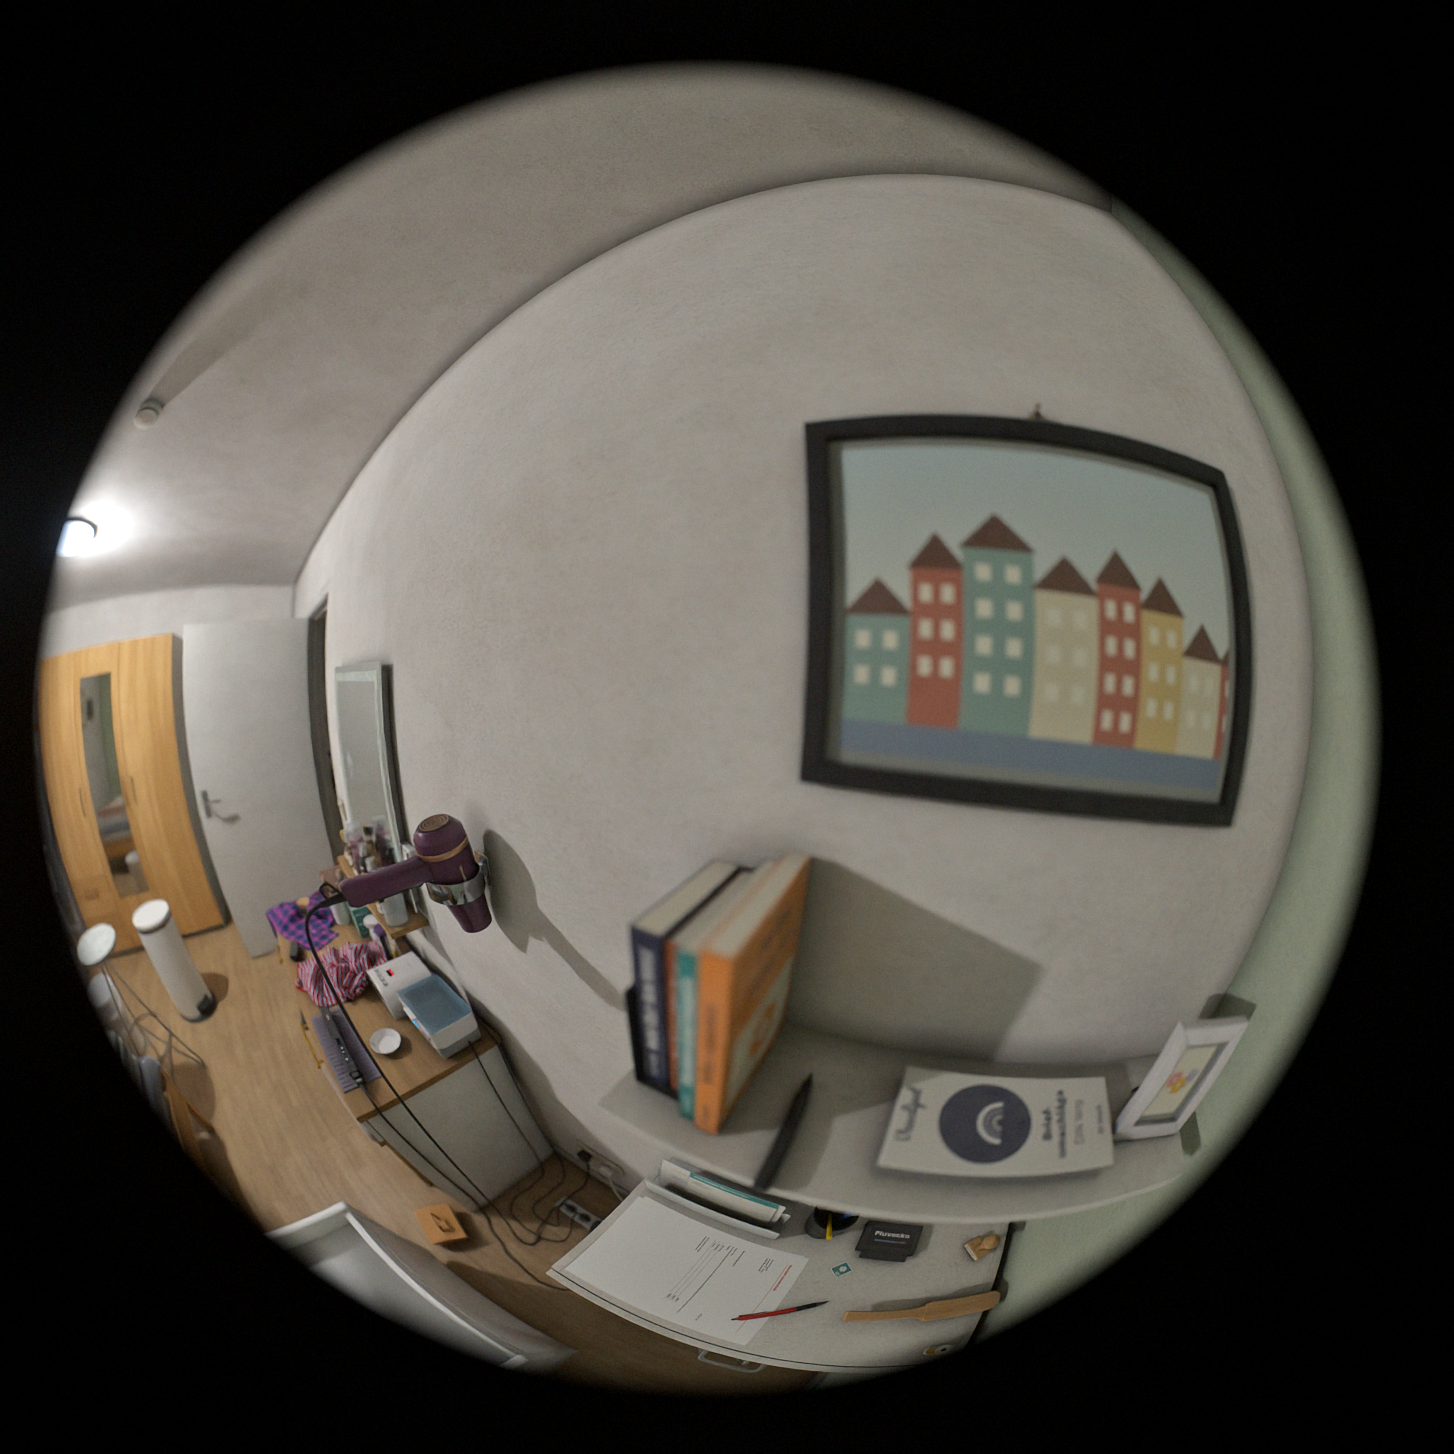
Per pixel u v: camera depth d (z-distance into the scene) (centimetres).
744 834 36.3
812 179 17.2
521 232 25.8
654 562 37.5
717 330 30.3
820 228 21.1
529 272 36.7
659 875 41.8
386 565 73.9
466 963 75.5
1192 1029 8.5
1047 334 15.2
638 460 37.0
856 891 31.8
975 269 15.6
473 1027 69.1
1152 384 10.6
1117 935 19.9
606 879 45.8
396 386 58.7
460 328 47.1
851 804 31.4
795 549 30.9
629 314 35.0
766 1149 20.9
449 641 58.2
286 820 151.3
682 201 24.3
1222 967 11.5
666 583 37.1
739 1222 29.6
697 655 36.4
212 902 112.4
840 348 25.4
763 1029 27.9
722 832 37.4
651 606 38.2
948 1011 28.1
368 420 67.7
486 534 50.9
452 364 58.5
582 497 41.1
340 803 123.4
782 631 32.4
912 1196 13.5
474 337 51.5
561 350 41.1
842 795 31.6
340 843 187.2
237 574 136.8
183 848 97.9
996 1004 25.7
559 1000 56.9
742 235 25.5
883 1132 20.9
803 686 32.2
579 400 40.1
